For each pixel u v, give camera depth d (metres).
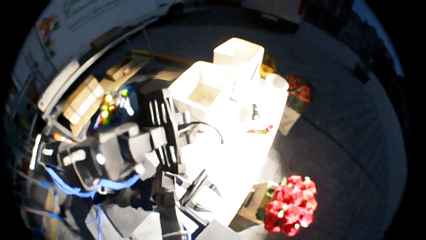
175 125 0.211
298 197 0.416
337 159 1.020
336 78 1.884
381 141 1.020
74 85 1.769
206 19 3.268
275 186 0.690
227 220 0.447
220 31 2.539
